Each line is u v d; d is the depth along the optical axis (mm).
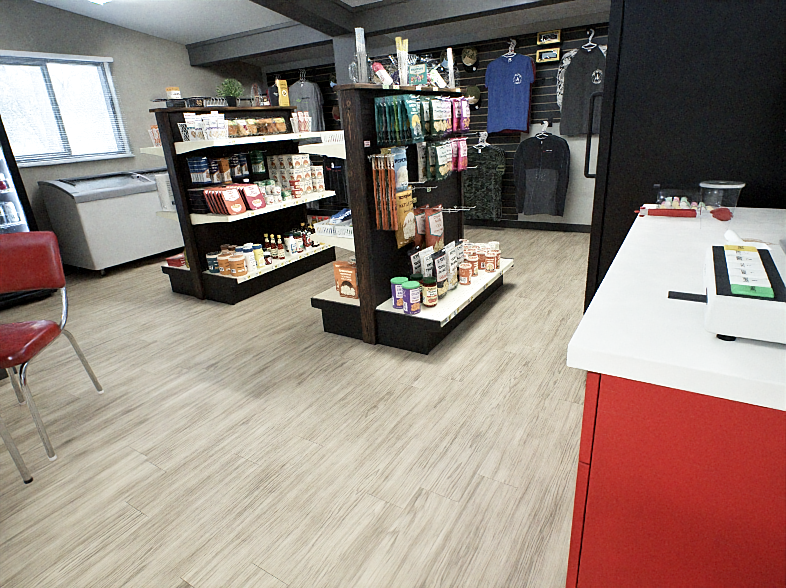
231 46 5088
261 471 1770
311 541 1457
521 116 4612
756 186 1649
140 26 4801
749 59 1547
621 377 665
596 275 2044
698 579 704
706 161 1701
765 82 1545
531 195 4762
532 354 2497
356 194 2423
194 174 3362
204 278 3560
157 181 3554
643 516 717
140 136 5128
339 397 2218
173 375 2519
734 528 649
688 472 658
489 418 1994
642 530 726
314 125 5896
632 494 715
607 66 1764
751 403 586
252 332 2992
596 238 1992
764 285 659
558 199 4607
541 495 1575
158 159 5339
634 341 685
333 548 1428
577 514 783
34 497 1710
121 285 4124
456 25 4602
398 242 2691
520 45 4588
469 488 1625
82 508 1645
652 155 1784
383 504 1581
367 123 2386
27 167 4286
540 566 1329
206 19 4563
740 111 1604
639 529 728
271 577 1348
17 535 1547
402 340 2619
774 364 602
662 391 639
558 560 1343
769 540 630
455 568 1339
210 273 3552
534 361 2426
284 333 2948
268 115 3950
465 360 2480
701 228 1271
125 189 4405
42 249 2098
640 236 1231
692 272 947
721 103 1623
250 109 3733
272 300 3528
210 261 3518
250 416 2115
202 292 3607
